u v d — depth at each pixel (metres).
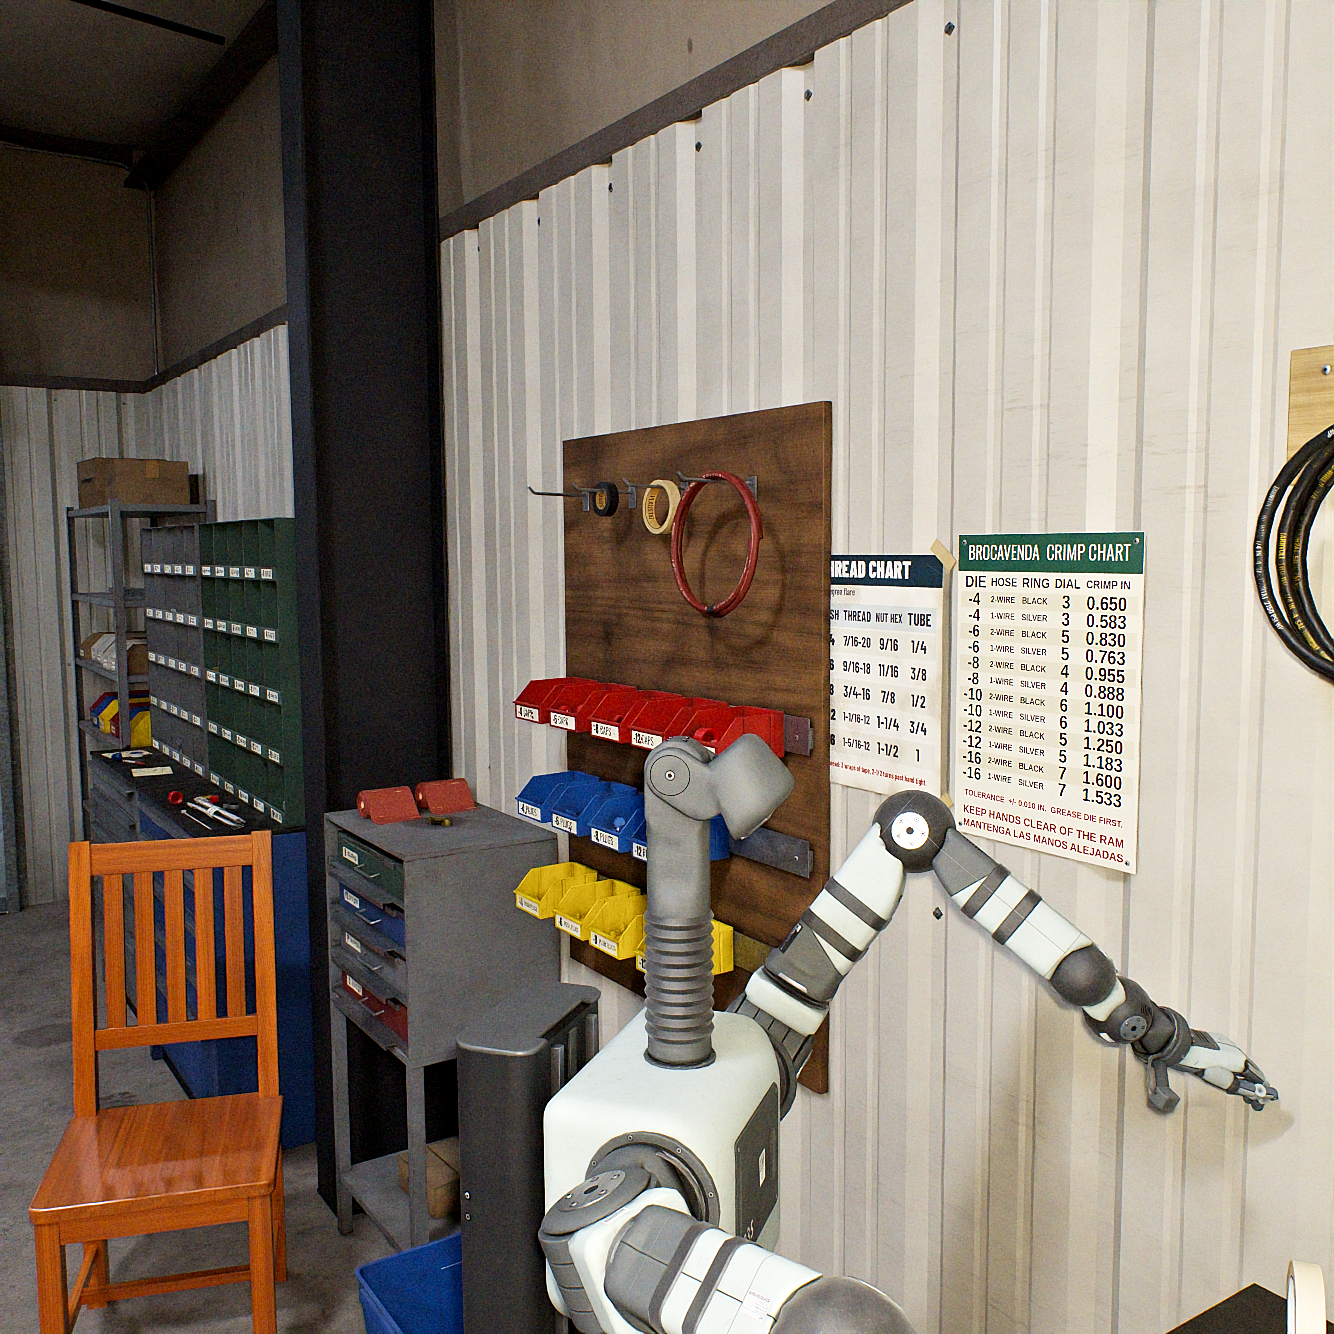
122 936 2.805
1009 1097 1.739
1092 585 1.567
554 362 2.693
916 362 1.807
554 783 2.631
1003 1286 1.768
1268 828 1.398
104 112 5.519
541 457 2.814
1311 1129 1.384
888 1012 1.934
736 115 2.119
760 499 2.090
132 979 4.418
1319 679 1.340
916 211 1.788
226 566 3.872
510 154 3.066
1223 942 1.452
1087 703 1.583
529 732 2.894
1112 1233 1.633
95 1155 2.581
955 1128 1.829
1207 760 1.455
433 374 3.199
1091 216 1.544
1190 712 1.475
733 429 2.141
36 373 5.982
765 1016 1.366
